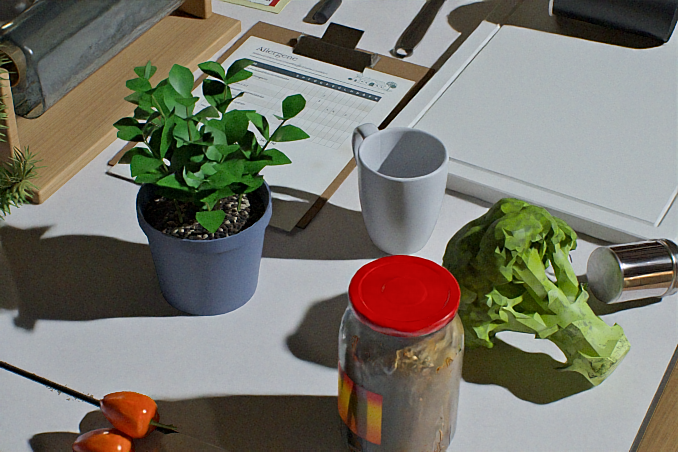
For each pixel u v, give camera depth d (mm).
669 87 1546
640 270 1257
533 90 1538
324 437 1169
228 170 1161
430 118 1494
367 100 1548
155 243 1238
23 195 1070
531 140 1465
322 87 1567
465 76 1558
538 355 1247
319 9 1676
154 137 1193
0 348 1245
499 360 1242
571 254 1355
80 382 1214
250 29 1661
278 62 1605
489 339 1198
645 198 1392
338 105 1540
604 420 1187
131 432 1119
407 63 1608
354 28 1626
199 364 1233
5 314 1279
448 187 1430
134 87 1205
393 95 1556
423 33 1655
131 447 1132
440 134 1472
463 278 1173
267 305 1293
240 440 1165
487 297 1169
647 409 1198
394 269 1084
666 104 1520
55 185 1414
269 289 1310
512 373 1229
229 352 1245
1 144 1392
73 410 1189
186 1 1649
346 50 1611
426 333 1039
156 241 1224
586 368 1188
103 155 1469
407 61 1617
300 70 1593
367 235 1373
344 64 1601
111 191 1422
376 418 1088
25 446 1157
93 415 1185
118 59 1583
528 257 1178
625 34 1631
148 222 1251
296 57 1614
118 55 1590
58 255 1344
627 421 1187
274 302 1297
